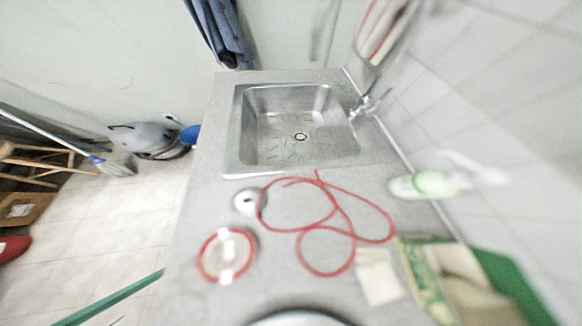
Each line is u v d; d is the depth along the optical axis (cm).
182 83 89.5
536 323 16.1
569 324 18.0
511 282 17.8
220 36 57.8
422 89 31.5
